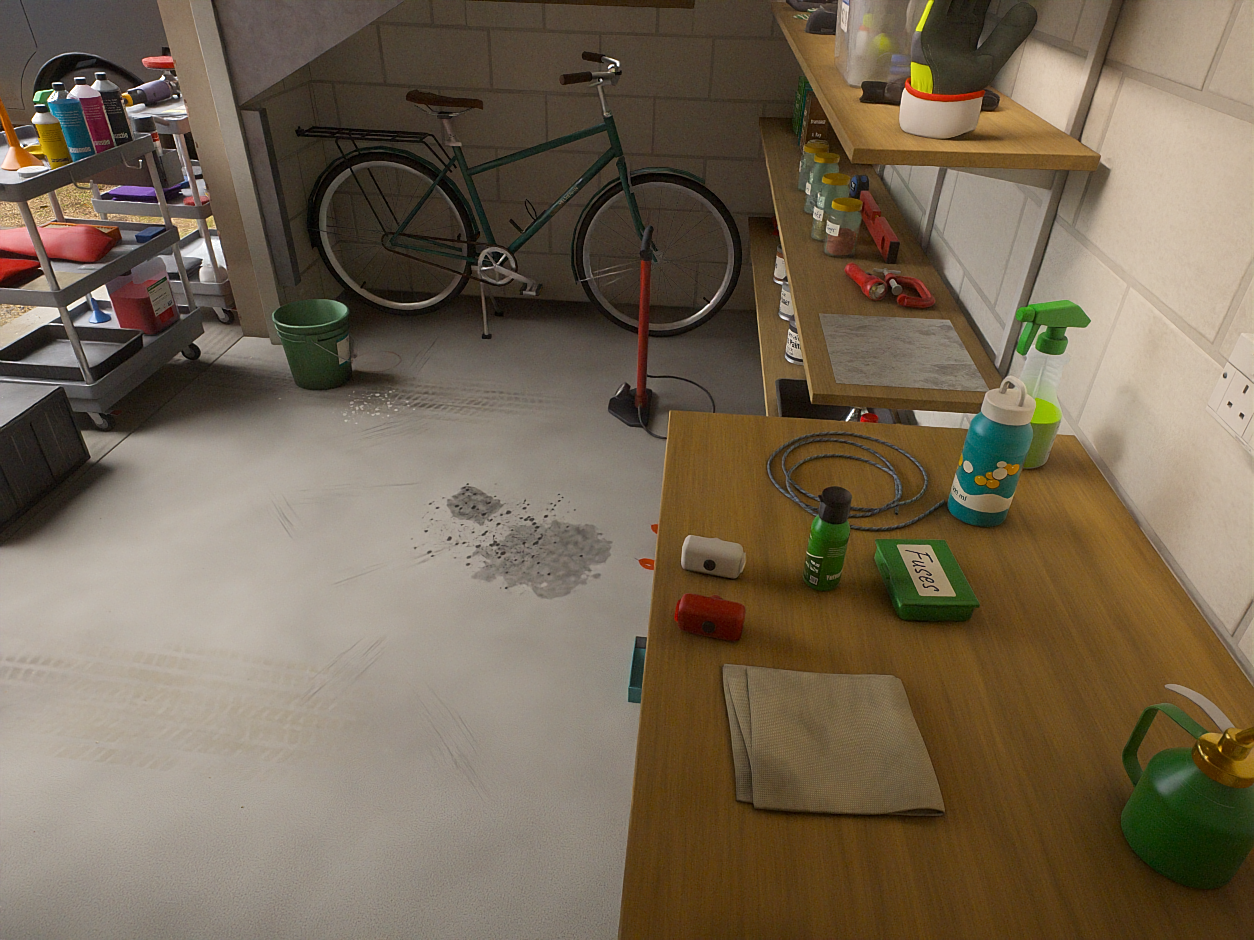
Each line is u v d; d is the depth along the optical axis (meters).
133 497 2.609
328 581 2.302
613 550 2.439
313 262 3.713
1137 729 0.716
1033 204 1.494
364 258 3.993
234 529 2.486
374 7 2.834
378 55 3.511
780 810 0.712
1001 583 0.969
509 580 2.320
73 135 2.691
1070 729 0.797
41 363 2.836
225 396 3.154
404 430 2.979
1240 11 0.968
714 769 0.748
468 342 3.601
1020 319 1.071
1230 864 0.652
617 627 2.175
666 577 0.963
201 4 2.865
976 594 0.952
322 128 3.419
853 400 1.457
